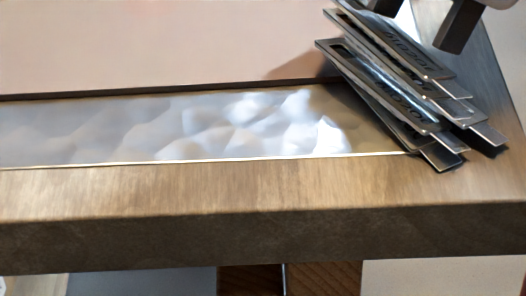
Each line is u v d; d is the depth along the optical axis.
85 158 0.400
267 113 0.421
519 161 0.394
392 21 0.473
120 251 0.390
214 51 0.450
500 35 1.921
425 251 0.397
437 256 0.400
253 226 0.382
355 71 0.412
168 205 0.378
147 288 1.437
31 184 0.389
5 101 0.431
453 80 0.402
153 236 0.384
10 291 1.150
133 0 0.485
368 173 0.390
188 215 0.376
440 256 0.400
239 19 0.471
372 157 0.398
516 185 0.384
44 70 0.441
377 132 0.409
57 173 0.394
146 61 0.445
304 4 0.480
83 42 0.458
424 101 0.389
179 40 0.458
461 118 0.386
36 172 0.395
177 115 0.421
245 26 0.466
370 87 0.404
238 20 0.470
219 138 0.409
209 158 0.399
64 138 0.410
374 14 0.433
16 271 0.395
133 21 0.471
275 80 0.433
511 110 0.419
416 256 0.399
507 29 1.936
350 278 0.455
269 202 0.379
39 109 0.426
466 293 1.420
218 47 0.453
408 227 0.386
